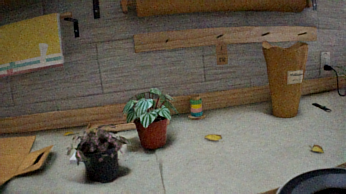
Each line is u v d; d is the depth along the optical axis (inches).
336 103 36.62
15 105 36.53
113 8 35.62
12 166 25.15
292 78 31.15
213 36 38.12
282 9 34.77
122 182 22.44
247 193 19.01
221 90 41.08
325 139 25.54
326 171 16.48
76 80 37.35
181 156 26.65
